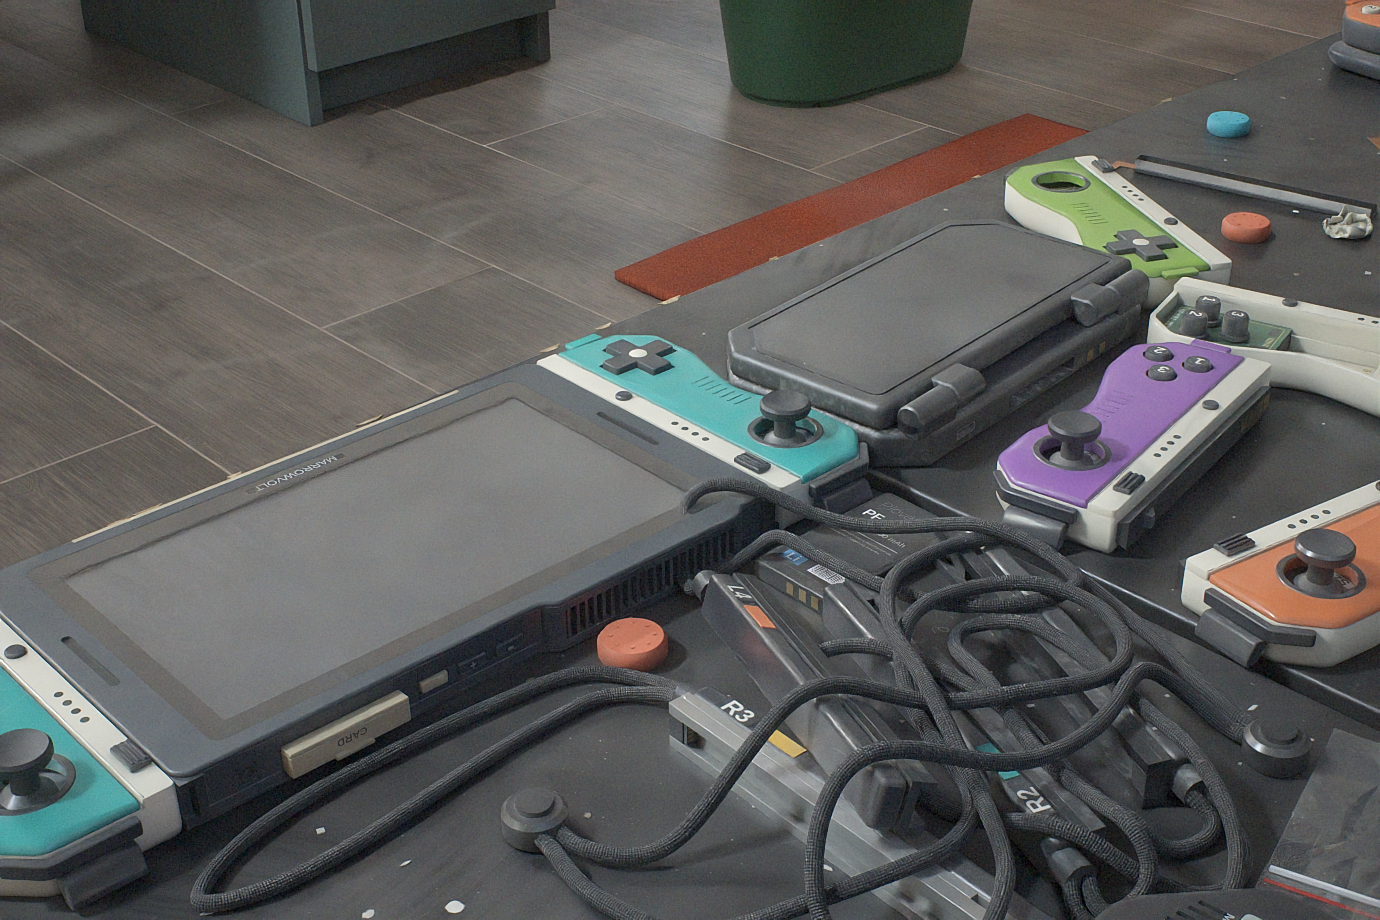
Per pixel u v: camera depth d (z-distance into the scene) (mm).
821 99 2150
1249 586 457
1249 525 509
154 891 391
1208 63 2281
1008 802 397
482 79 2268
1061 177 696
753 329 572
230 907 384
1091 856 389
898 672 426
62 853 383
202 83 2269
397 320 1687
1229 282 645
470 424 536
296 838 405
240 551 479
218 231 1870
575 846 394
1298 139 764
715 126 2113
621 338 580
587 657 461
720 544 488
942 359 553
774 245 1799
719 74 2271
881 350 558
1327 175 730
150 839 399
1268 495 522
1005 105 2160
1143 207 666
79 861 385
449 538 483
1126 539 492
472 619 449
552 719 434
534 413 541
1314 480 529
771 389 556
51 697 425
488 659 450
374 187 1967
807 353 557
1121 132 774
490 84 2251
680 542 478
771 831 404
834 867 394
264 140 2095
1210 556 469
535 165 2016
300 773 416
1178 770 406
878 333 568
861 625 450
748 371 557
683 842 394
